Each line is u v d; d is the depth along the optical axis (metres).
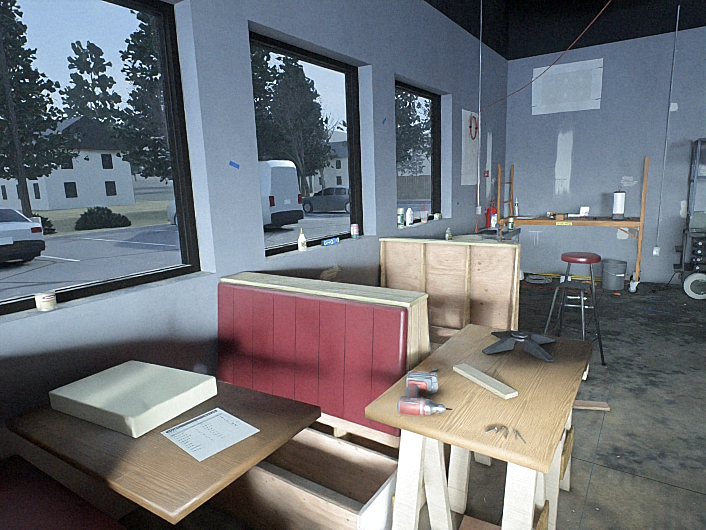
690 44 5.747
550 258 7.144
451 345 2.155
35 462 1.874
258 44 2.951
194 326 2.486
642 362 3.773
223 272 2.627
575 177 6.744
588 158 6.605
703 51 5.689
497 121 6.764
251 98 2.705
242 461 1.319
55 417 1.712
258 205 2.818
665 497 2.213
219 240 2.585
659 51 5.932
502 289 3.599
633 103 6.187
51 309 1.908
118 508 2.194
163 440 1.476
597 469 2.440
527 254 7.330
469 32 5.555
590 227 6.751
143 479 1.270
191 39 2.357
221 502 2.218
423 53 4.557
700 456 2.517
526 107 6.949
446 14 4.950
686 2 5.696
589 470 2.434
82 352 1.998
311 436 2.314
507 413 1.523
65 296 2.049
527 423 1.457
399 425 1.523
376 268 4.094
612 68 6.250
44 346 1.870
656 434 2.741
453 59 5.204
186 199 2.544
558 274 7.041
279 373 2.329
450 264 3.810
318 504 1.826
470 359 1.983
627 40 6.100
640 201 6.343
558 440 1.400
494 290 3.637
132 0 2.203
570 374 1.799
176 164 2.538
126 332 2.161
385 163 4.088
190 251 2.608
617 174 6.439
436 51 4.808
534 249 7.256
